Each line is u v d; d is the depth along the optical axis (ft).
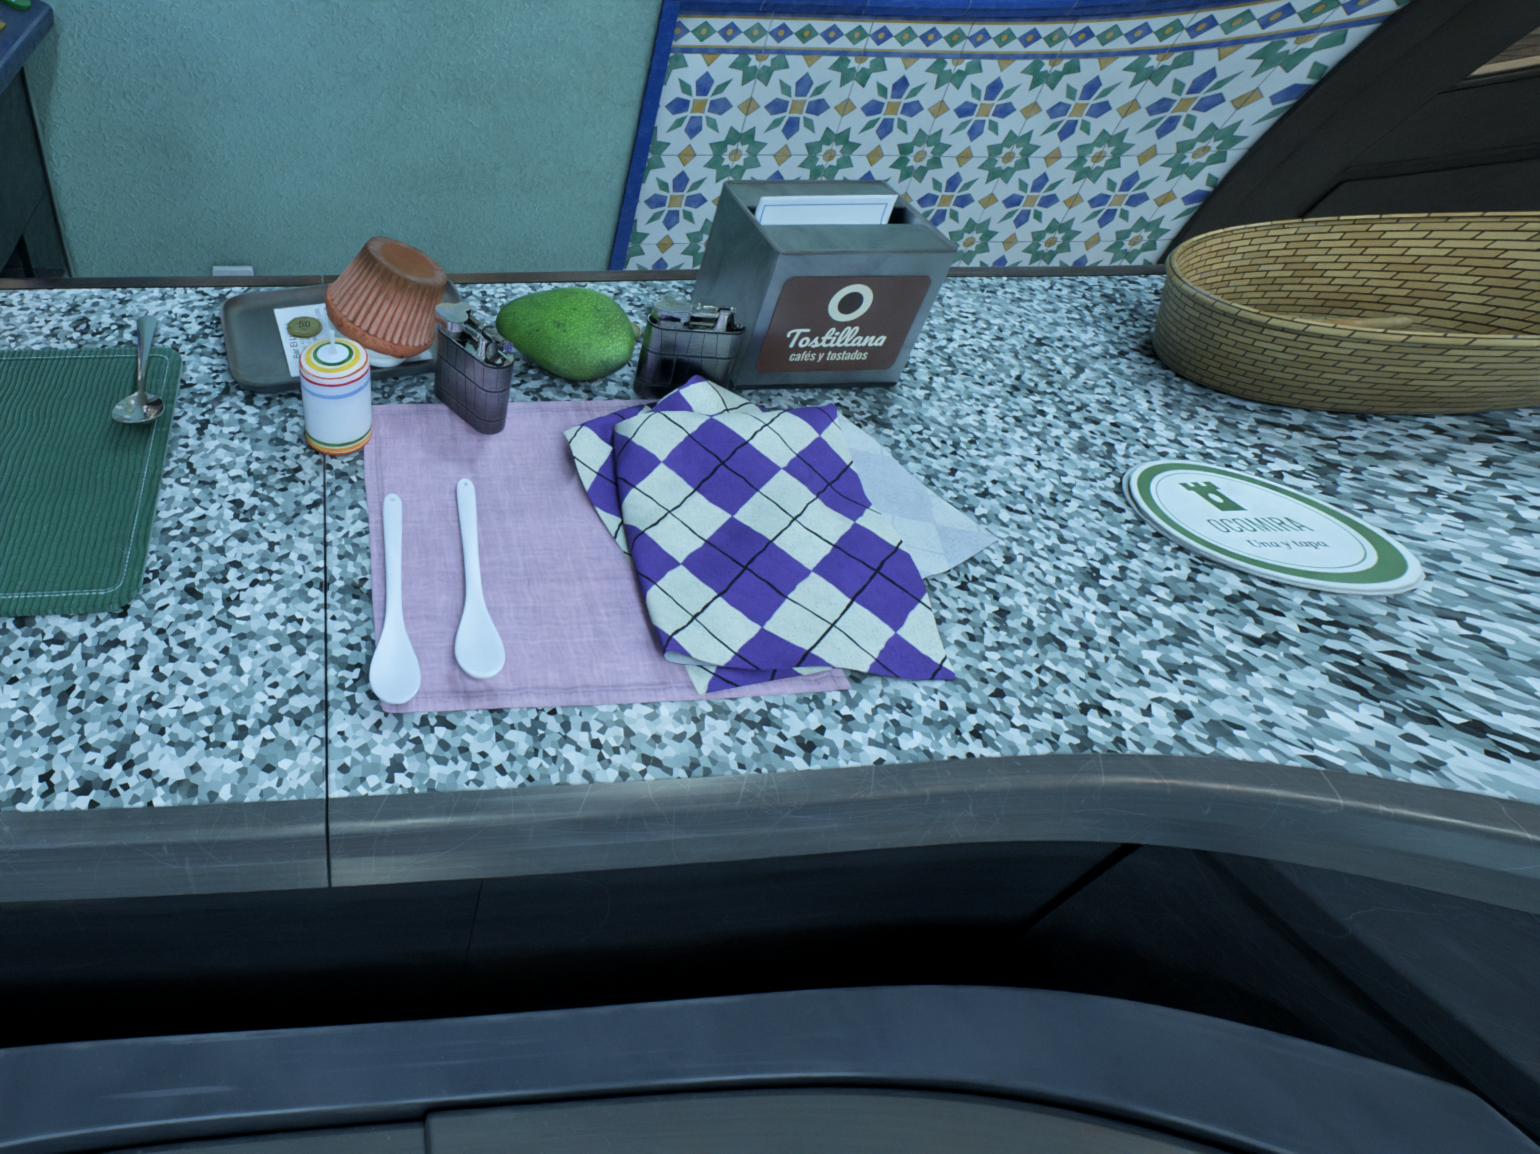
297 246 6.094
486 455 1.694
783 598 1.420
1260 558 1.527
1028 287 2.248
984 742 1.253
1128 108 5.878
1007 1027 1.609
